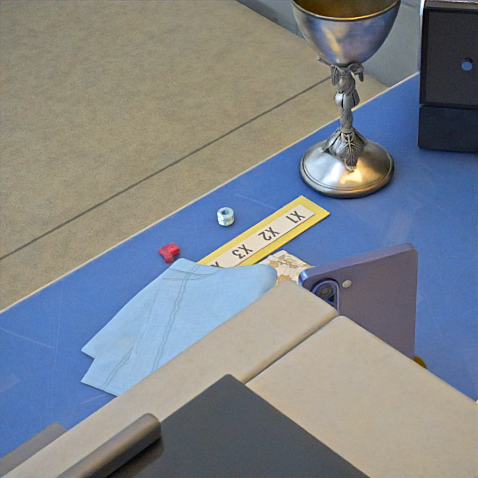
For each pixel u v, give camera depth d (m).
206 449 0.506
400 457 0.470
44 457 0.480
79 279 1.071
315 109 2.486
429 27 1.082
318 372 0.503
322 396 0.494
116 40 2.707
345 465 0.469
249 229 1.102
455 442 0.473
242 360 0.510
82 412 0.964
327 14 1.086
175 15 2.765
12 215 2.306
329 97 2.512
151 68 2.623
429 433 0.477
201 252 1.087
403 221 1.100
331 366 0.505
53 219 2.291
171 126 2.474
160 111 2.512
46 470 0.475
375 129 1.197
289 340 0.517
